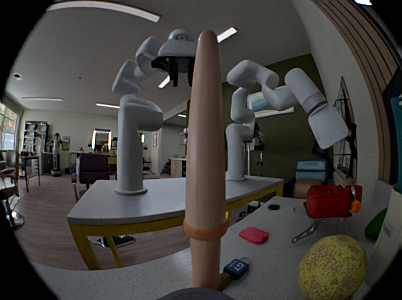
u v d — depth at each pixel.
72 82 1.800
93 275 0.056
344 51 0.265
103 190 0.341
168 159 6.989
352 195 0.140
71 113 3.448
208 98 0.092
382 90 0.093
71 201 1.370
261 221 0.257
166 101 4.088
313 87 0.257
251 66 0.491
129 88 0.540
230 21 1.218
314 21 0.429
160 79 2.734
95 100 3.165
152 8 0.882
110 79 2.304
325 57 0.672
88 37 0.900
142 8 0.829
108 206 0.235
